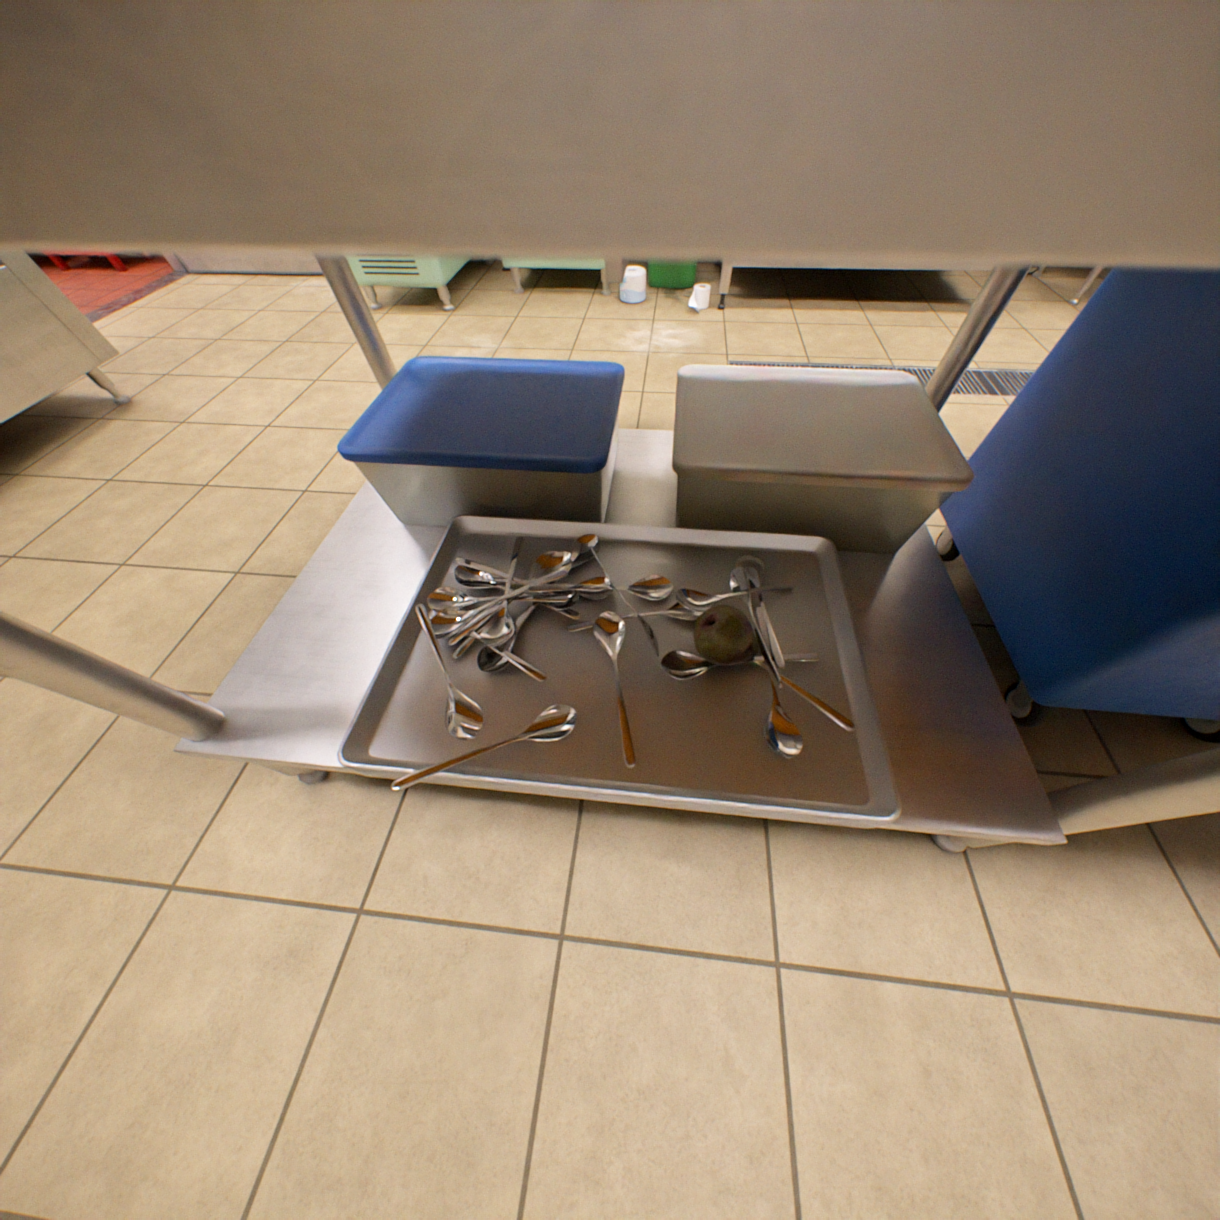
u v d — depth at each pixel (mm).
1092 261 62
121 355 1639
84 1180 464
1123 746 719
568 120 55
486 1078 504
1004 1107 485
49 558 1013
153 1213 451
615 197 61
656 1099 493
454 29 50
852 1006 536
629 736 469
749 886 611
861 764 457
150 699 452
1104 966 555
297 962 569
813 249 63
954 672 557
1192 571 472
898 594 633
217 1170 467
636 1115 486
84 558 1012
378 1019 536
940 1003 537
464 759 445
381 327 1754
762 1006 537
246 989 554
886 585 643
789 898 602
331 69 54
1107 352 582
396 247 68
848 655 525
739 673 523
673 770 457
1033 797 467
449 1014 537
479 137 57
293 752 509
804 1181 456
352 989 553
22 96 58
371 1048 521
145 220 69
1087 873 614
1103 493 573
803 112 53
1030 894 601
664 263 1878
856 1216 443
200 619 902
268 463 1220
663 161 57
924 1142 471
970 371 1470
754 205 60
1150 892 600
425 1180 461
